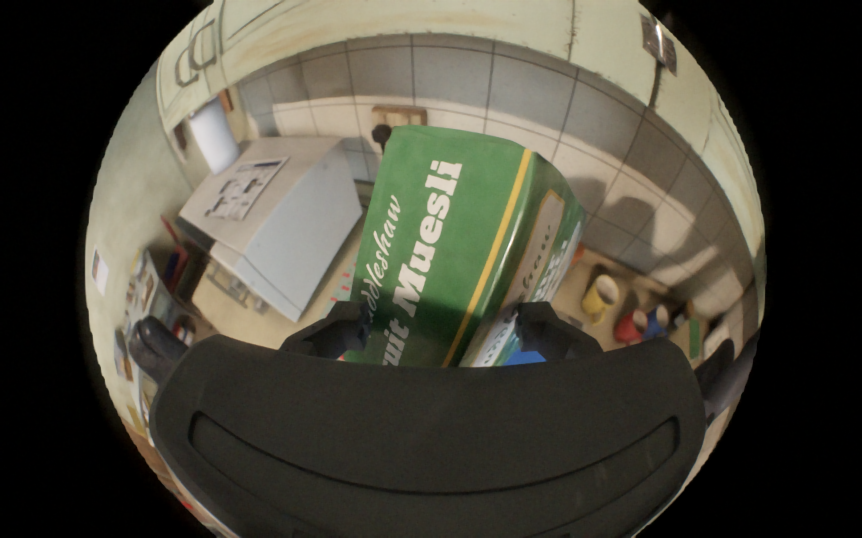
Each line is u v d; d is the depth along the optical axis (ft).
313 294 1.914
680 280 1.492
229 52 0.307
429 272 0.304
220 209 1.240
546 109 1.139
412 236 0.316
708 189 0.640
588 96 0.908
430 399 0.178
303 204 1.447
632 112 0.793
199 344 0.198
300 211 1.442
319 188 1.547
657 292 1.784
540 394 0.171
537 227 0.271
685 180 0.818
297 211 1.414
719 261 0.873
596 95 0.869
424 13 0.265
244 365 0.192
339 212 1.896
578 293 1.877
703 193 0.717
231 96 1.580
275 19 0.240
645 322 1.404
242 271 1.090
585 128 1.106
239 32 0.239
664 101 0.174
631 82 0.206
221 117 1.182
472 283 0.266
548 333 0.306
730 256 0.661
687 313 1.340
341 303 0.363
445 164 0.273
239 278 1.185
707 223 0.834
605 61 0.207
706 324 1.454
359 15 0.279
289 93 1.543
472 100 1.297
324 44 0.360
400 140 0.315
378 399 0.178
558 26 0.195
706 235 0.911
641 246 1.564
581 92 0.913
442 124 1.540
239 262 1.053
